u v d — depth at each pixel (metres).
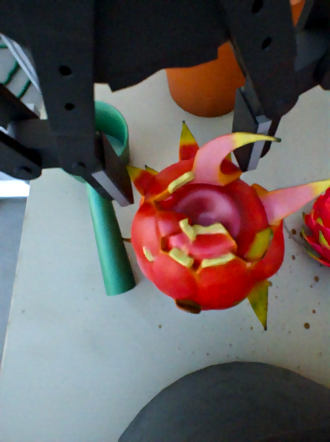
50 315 0.193
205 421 0.102
